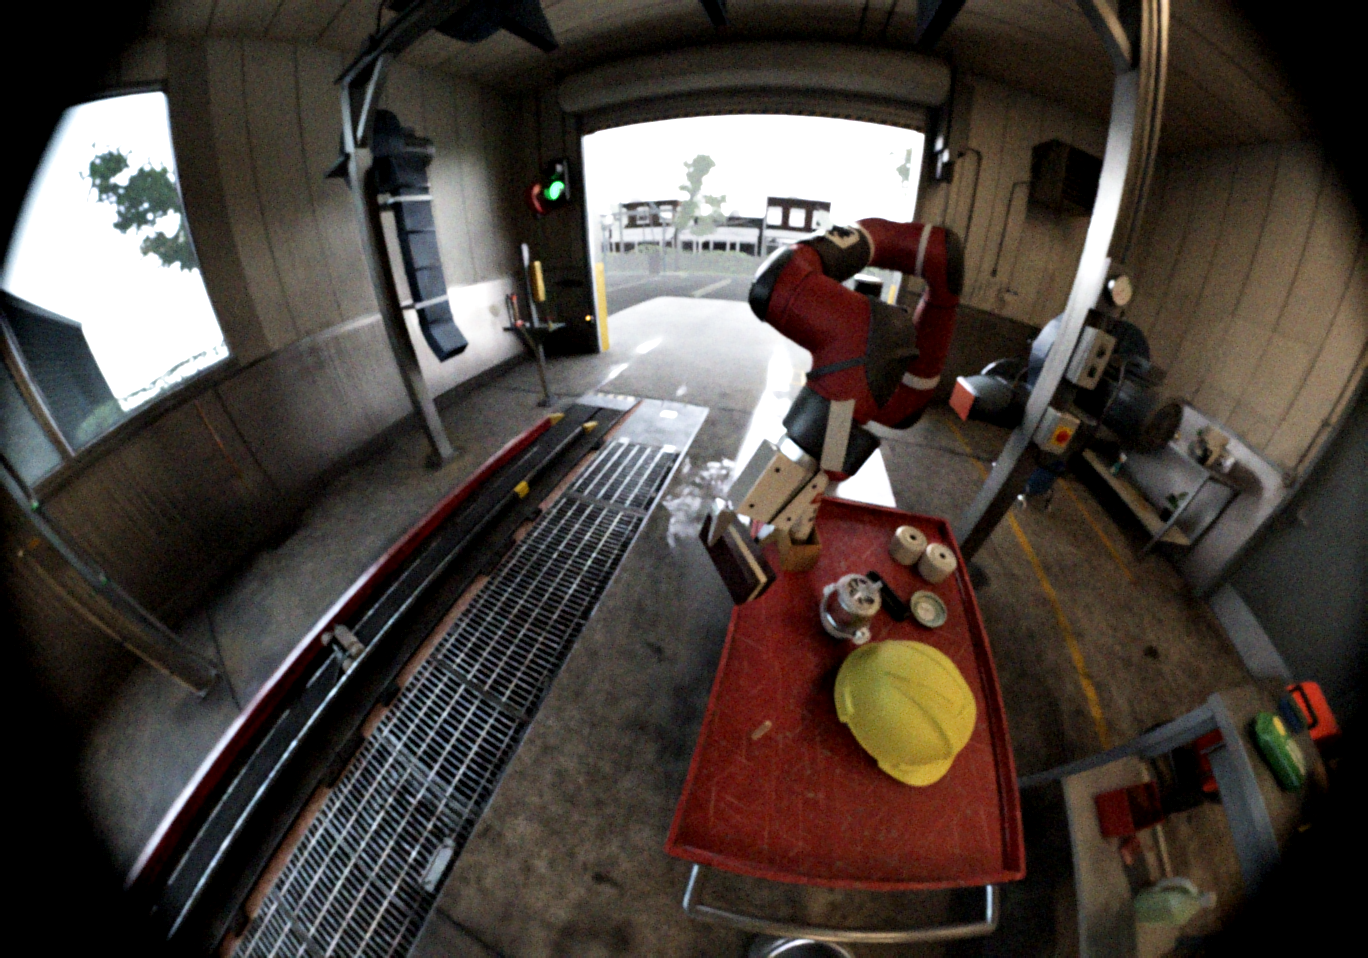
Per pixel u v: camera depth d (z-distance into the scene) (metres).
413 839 0.510
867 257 0.446
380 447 2.401
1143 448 0.606
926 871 0.227
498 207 3.025
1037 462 0.937
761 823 0.331
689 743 0.941
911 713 0.343
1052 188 1.516
